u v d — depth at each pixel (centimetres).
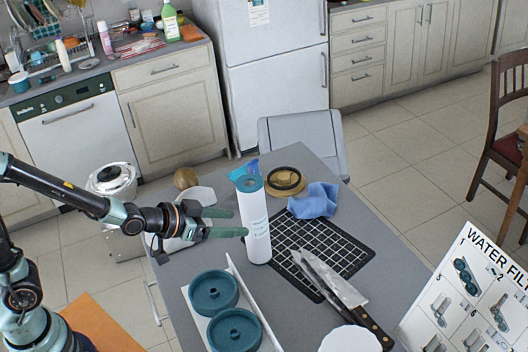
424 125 314.5
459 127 309.3
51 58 231.9
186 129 269.8
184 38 239.2
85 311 97.8
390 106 339.3
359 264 105.6
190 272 108.1
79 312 97.6
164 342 190.7
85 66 225.2
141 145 261.1
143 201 131.5
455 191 255.0
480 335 70.7
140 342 190.9
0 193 231.7
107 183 216.3
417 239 227.9
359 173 276.2
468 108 329.9
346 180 174.9
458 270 76.4
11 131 216.7
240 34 240.8
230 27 235.7
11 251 64.0
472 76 373.9
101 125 241.7
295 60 267.1
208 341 88.2
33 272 67.9
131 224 71.8
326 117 174.2
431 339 79.5
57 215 266.9
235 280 100.7
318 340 90.3
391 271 103.2
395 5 288.1
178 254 113.3
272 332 86.3
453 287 76.9
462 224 233.0
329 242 112.3
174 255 113.1
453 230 230.2
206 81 258.1
